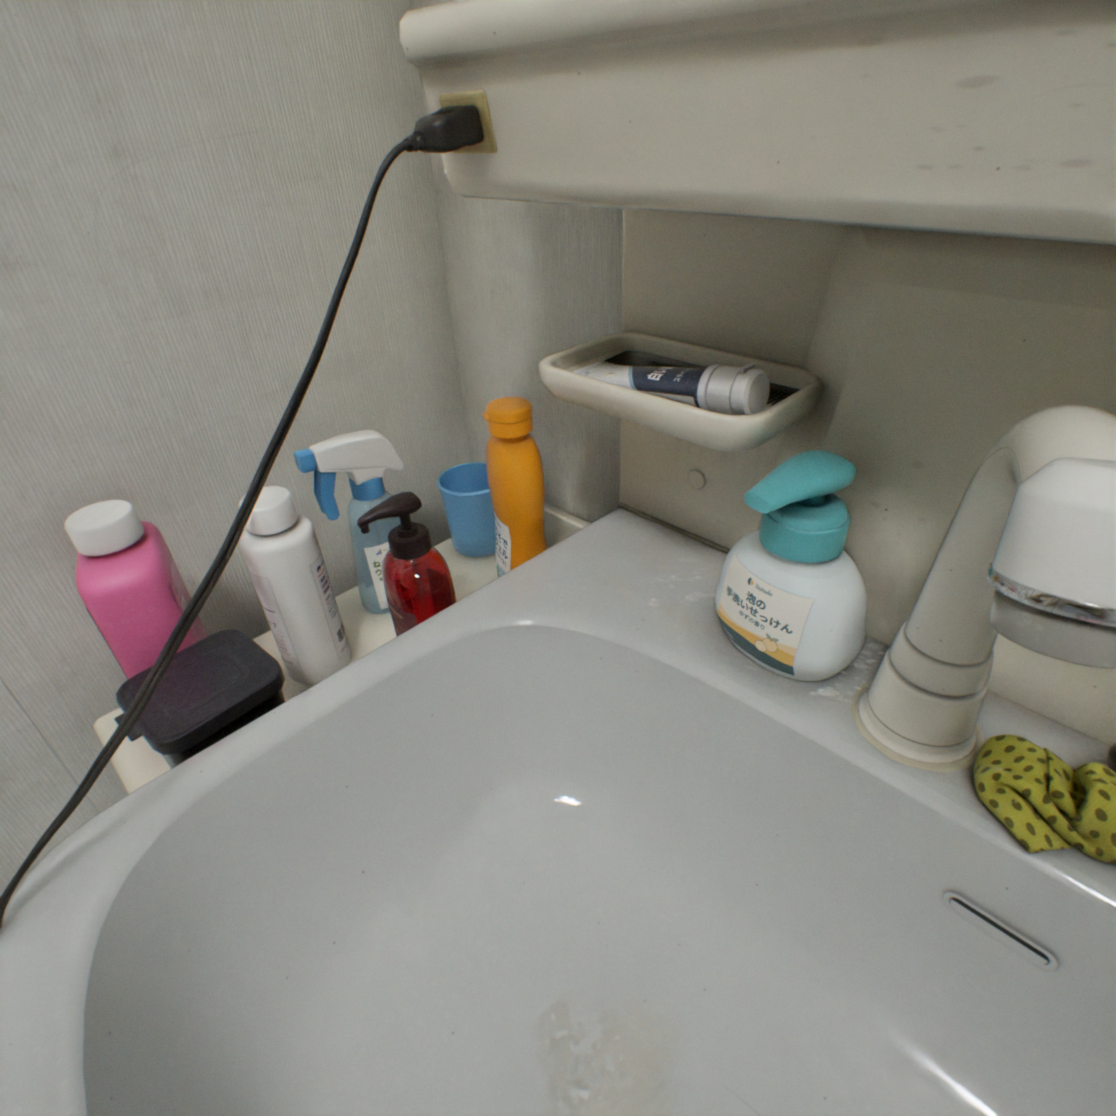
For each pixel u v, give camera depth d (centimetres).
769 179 24.7
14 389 47.2
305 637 54.6
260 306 56.8
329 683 43.5
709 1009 39.9
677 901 44.9
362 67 55.3
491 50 29.4
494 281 63.5
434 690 46.9
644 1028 39.3
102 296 48.8
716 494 52.1
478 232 62.1
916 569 40.1
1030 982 33.4
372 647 61.3
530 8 26.8
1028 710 38.9
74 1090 25.9
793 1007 39.5
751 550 40.7
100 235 47.4
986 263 31.8
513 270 61.0
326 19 52.2
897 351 35.6
